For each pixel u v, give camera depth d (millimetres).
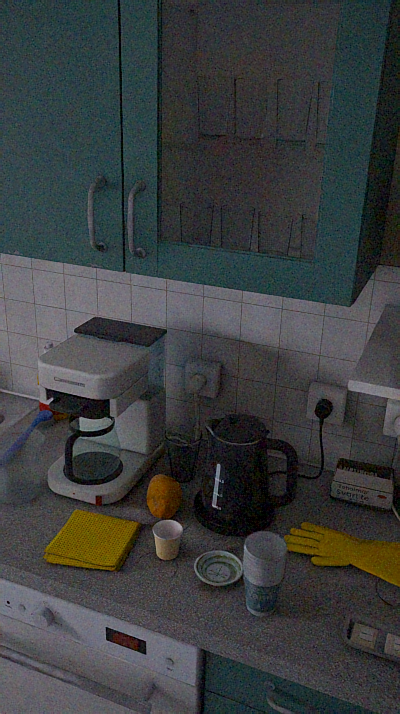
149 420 1601
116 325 1610
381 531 1469
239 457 1388
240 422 1436
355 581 1326
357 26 1018
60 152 1288
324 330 1557
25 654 1396
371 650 1151
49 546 1375
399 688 1106
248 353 1656
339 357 1567
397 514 1508
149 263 1301
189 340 1708
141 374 1506
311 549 1386
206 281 1268
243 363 1672
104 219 1304
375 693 1097
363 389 1118
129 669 1355
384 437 1598
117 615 1269
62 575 1318
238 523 1436
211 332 1675
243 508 1425
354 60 1035
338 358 1569
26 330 1903
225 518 1436
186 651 1267
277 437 1712
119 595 1273
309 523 1459
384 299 1477
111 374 1395
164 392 1651
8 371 1986
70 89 1233
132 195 1221
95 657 1383
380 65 1024
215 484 1425
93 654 1382
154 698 1357
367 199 1124
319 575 1338
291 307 1568
